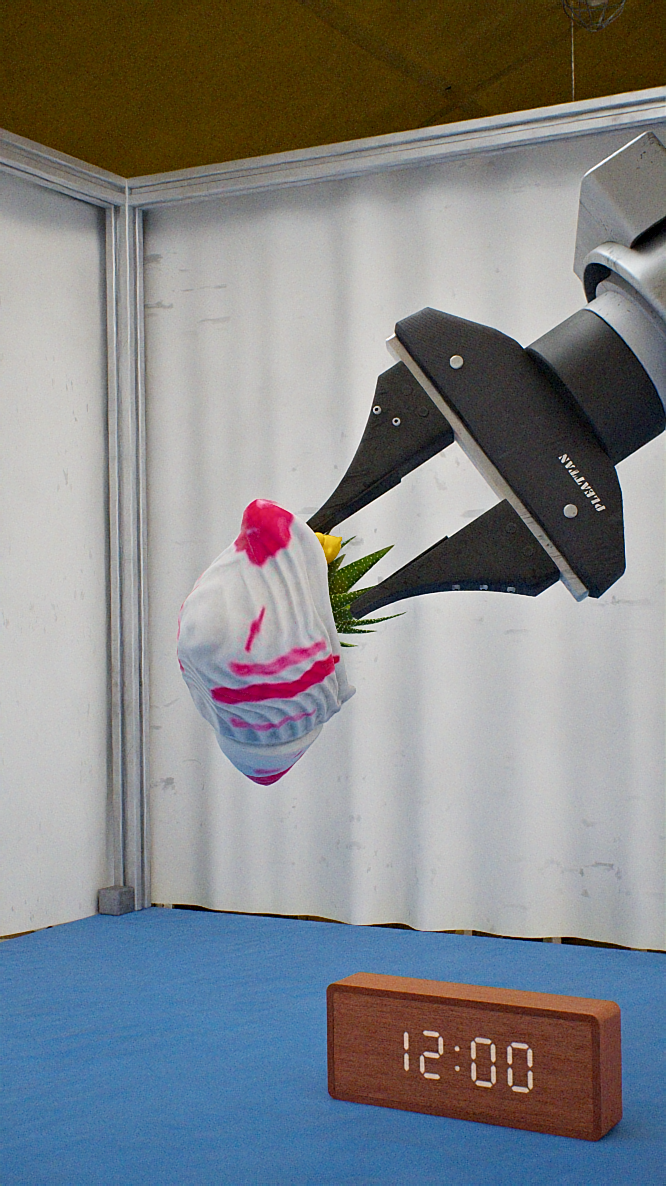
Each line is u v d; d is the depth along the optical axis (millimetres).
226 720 662
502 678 1588
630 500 1528
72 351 1725
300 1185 904
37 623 1672
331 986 1061
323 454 1689
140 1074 1125
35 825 1656
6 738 1631
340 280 1674
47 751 1674
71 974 1440
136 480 1761
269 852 1717
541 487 659
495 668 1594
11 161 1576
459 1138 980
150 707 1787
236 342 1737
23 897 1639
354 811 1649
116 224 1758
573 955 1490
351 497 673
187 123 3525
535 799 1573
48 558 1687
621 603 1533
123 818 1752
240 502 1733
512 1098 997
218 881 1741
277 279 1708
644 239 651
